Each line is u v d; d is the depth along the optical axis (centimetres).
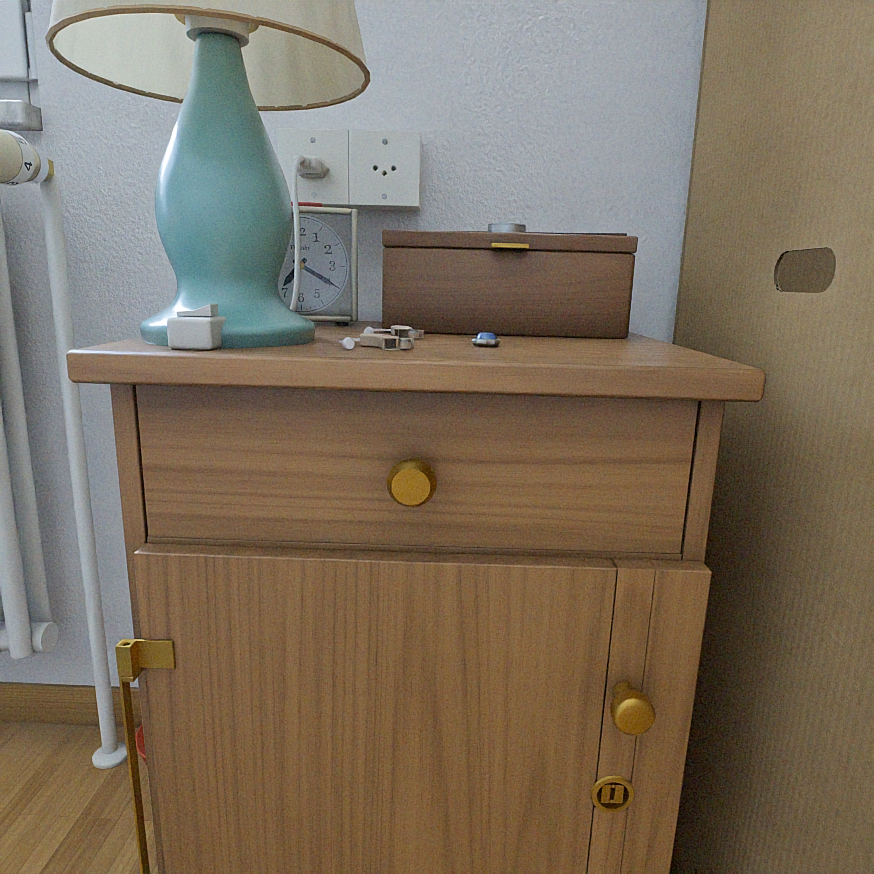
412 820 46.8
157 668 44.3
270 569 42.4
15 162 57.6
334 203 67.7
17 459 74.1
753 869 49.5
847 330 39.9
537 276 55.6
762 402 50.6
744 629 52.4
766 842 47.8
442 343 48.5
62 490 80.6
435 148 70.5
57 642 85.5
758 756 49.5
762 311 51.1
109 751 80.9
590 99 69.1
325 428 42.0
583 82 68.7
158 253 73.7
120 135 70.8
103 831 70.9
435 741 45.2
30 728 86.7
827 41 42.7
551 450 42.1
